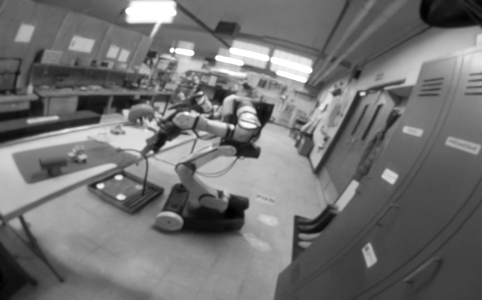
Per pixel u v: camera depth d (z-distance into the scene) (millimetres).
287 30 3813
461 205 308
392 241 494
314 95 9280
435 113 542
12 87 1174
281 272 1204
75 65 2013
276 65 8845
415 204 490
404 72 1703
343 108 3881
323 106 5945
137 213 1452
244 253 1395
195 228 1469
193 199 1677
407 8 1332
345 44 3502
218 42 6844
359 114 3068
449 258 252
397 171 677
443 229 330
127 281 813
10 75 1211
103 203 1390
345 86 4486
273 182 2966
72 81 2282
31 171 517
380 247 530
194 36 6499
